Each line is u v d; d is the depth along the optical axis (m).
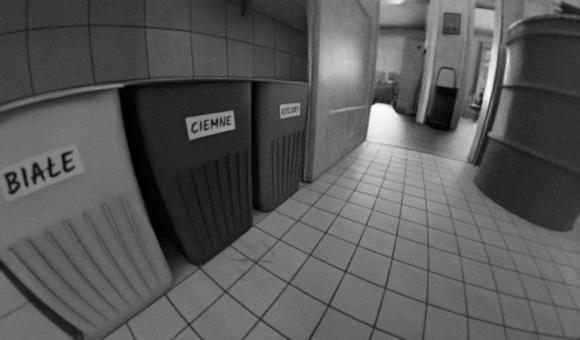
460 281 0.359
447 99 2.258
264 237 0.531
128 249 0.256
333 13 0.626
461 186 0.821
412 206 0.675
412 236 0.525
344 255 0.472
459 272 0.382
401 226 0.572
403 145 1.471
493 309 0.267
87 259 0.196
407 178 0.906
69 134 0.158
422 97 2.701
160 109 0.256
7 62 0.147
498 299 0.284
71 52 0.267
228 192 0.439
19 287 0.115
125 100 0.265
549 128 0.414
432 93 2.604
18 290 0.109
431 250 0.466
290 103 0.555
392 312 0.319
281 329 0.299
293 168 0.689
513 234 0.468
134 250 0.266
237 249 0.484
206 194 0.383
